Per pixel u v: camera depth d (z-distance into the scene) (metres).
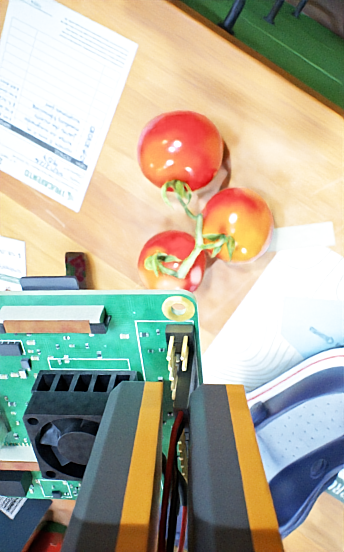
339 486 0.527
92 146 0.453
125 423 0.082
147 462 0.071
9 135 0.472
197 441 0.079
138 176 0.452
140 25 0.401
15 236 0.517
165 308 0.104
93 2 0.404
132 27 0.403
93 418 0.104
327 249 0.430
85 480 0.070
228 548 0.056
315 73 0.582
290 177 0.415
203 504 0.065
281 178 0.418
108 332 0.109
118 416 0.084
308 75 0.551
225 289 0.473
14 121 0.465
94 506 0.062
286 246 0.439
